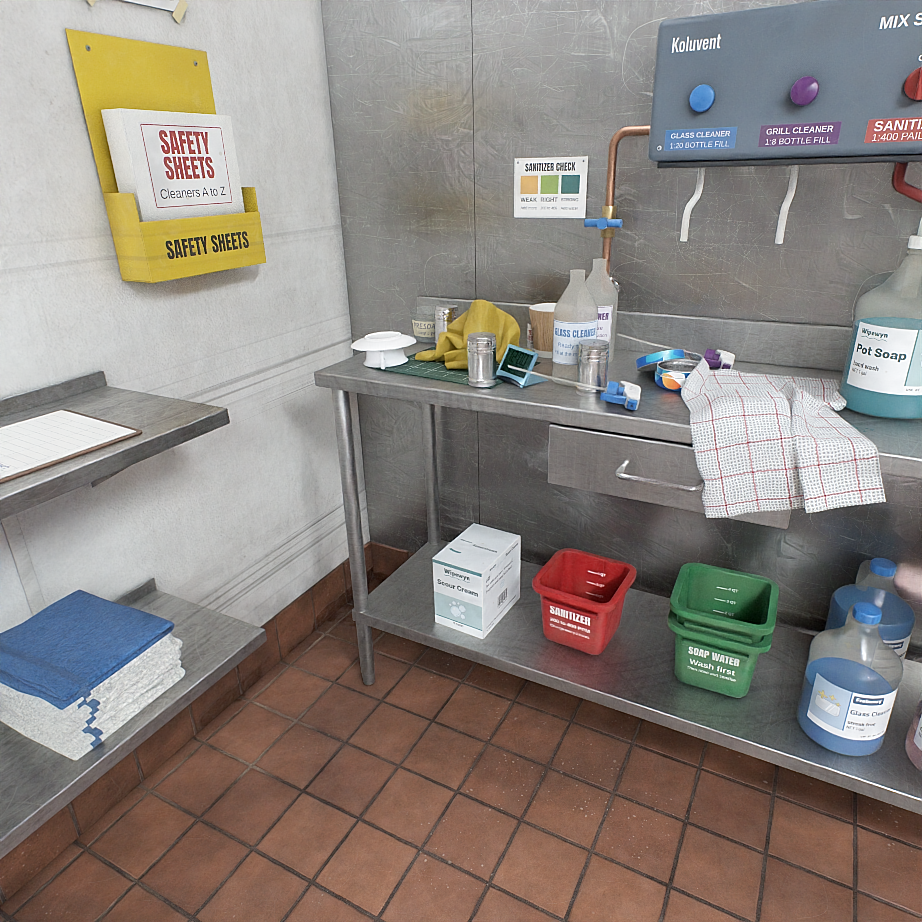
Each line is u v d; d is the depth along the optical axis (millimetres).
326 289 1889
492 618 1685
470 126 1626
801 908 1304
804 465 1074
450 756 1649
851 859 1392
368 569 2316
